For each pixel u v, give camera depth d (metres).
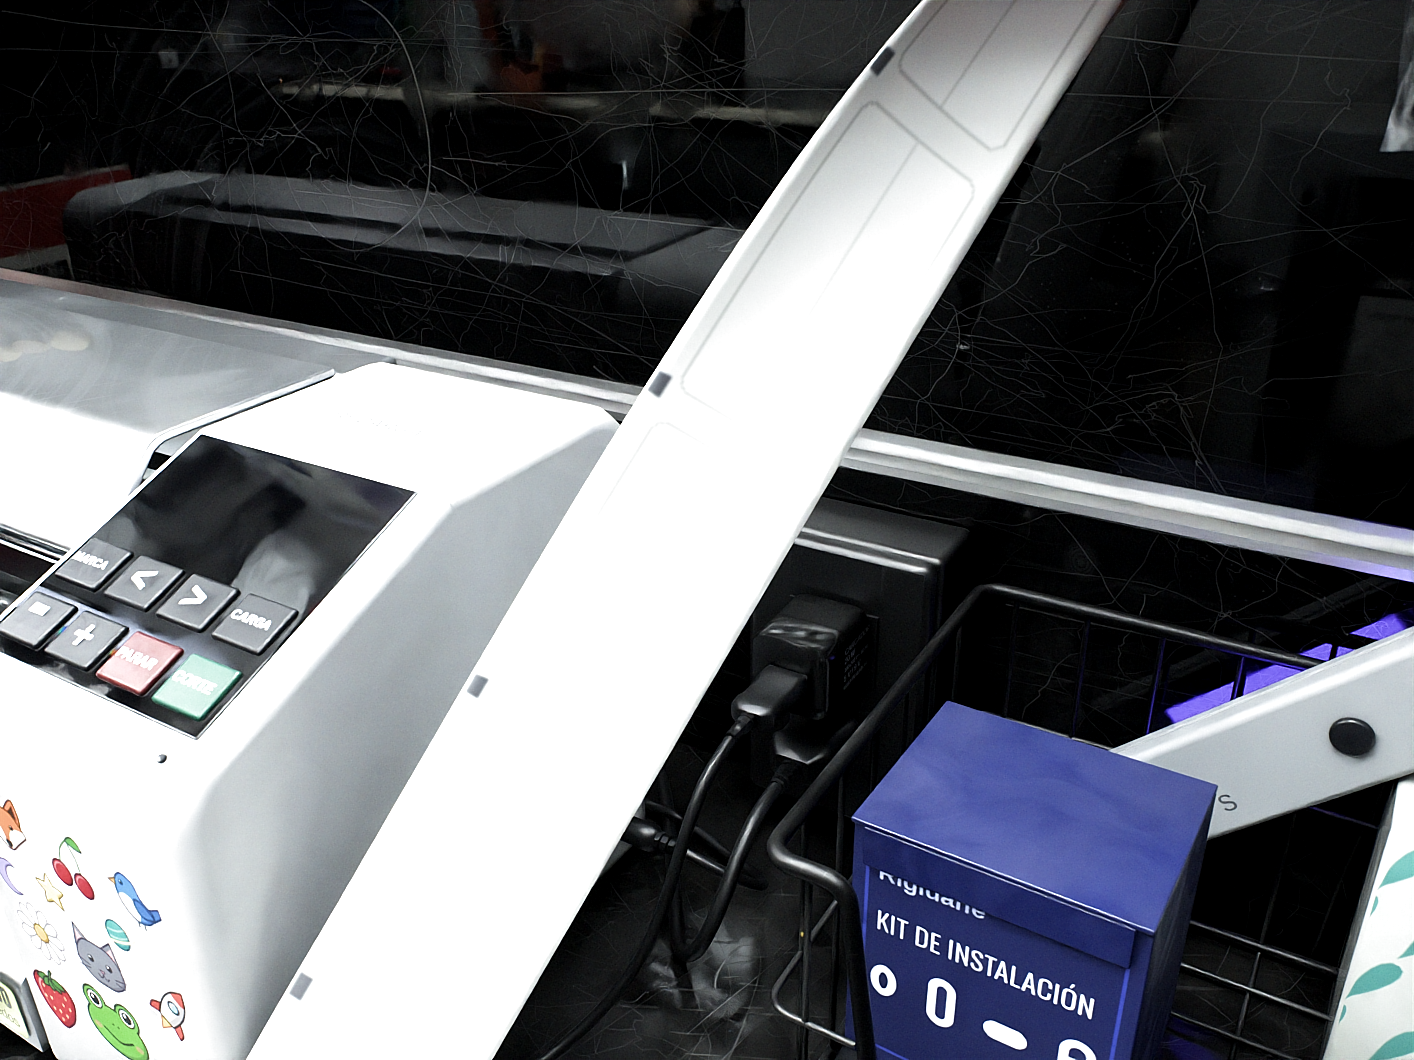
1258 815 0.382
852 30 0.387
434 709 0.350
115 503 0.373
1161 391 0.381
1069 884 0.298
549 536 0.379
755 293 0.296
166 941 0.304
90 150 0.607
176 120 0.566
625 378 0.488
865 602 0.427
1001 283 0.394
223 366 0.434
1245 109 0.339
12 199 0.657
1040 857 0.307
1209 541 0.392
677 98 0.428
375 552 0.323
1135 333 0.378
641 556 0.310
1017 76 0.297
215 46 0.535
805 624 0.416
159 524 0.350
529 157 0.471
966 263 0.397
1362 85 0.323
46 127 0.618
